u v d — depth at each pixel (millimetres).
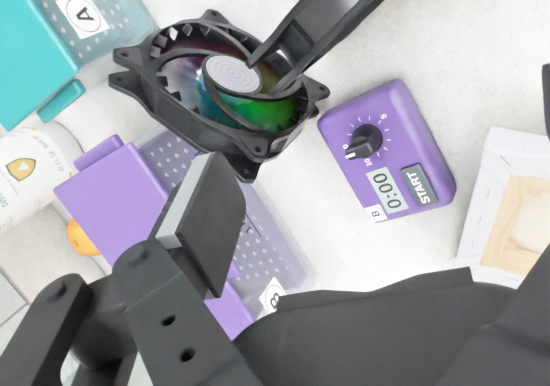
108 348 106
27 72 368
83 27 359
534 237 350
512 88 320
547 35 296
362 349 66
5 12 344
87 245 576
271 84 371
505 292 66
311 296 79
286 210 469
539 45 300
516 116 328
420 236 414
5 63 374
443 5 313
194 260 112
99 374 108
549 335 52
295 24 238
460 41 320
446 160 367
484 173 295
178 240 109
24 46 354
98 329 103
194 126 301
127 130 512
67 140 548
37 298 105
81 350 105
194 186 122
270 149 327
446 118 351
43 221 644
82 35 356
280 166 444
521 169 277
